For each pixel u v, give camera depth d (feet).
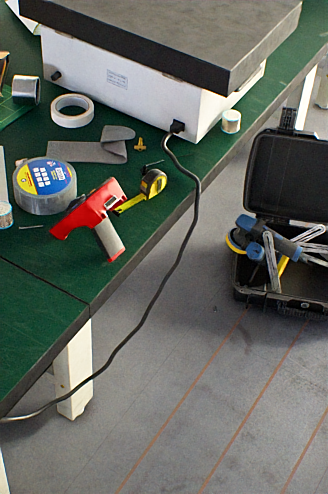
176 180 5.638
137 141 5.928
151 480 6.801
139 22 5.660
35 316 4.703
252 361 7.745
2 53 6.415
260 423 7.256
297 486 6.834
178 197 5.512
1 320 4.669
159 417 7.245
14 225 5.233
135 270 8.511
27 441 7.001
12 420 5.447
